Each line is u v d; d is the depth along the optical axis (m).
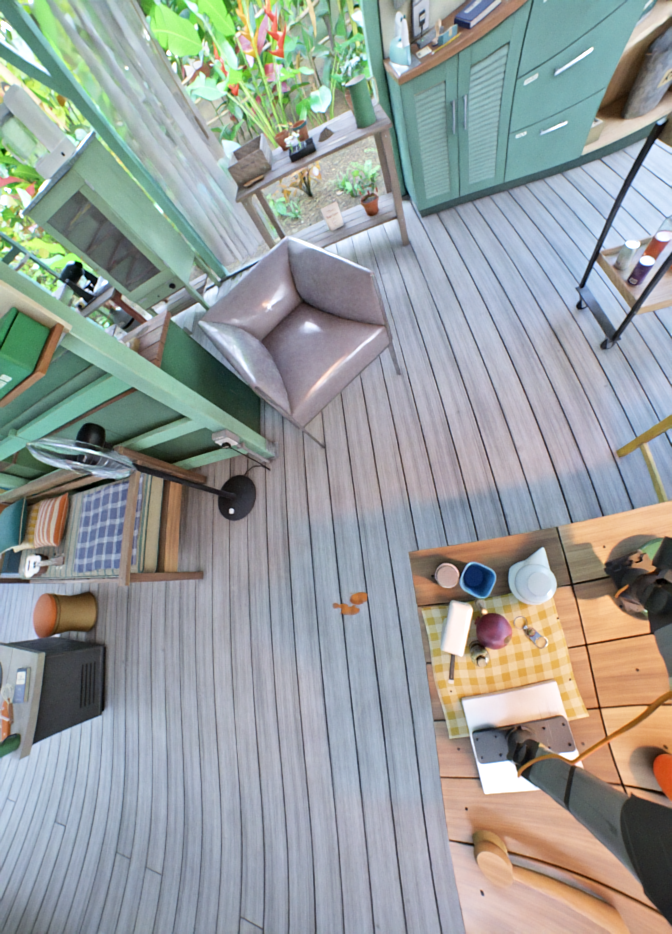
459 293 1.738
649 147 0.774
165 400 1.155
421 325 1.765
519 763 0.384
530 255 1.636
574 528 0.583
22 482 1.915
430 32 1.275
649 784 0.402
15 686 1.421
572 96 1.364
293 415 1.374
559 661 0.514
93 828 1.476
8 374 0.633
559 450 1.272
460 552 0.660
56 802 1.635
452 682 0.573
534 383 1.407
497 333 1.564
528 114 1.425
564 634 0.528
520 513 1.258
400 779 1.067
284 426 1.904
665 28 1.451
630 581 0.401
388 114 1.675
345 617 1.396
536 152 1.602
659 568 0.346
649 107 1.495
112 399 1.257
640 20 1.262
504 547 0.628
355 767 1.144
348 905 0.964
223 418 1.424
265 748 1.307
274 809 1.184
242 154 1.671
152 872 1.273
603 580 0.530
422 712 1.139
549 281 1.538
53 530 1.753
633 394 1.204
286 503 1.728
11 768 1.887
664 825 0.195
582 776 0.286
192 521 1.946
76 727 1.779
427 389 1.618
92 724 1.735
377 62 1.437
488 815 0.462
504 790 0.456
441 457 1.473
